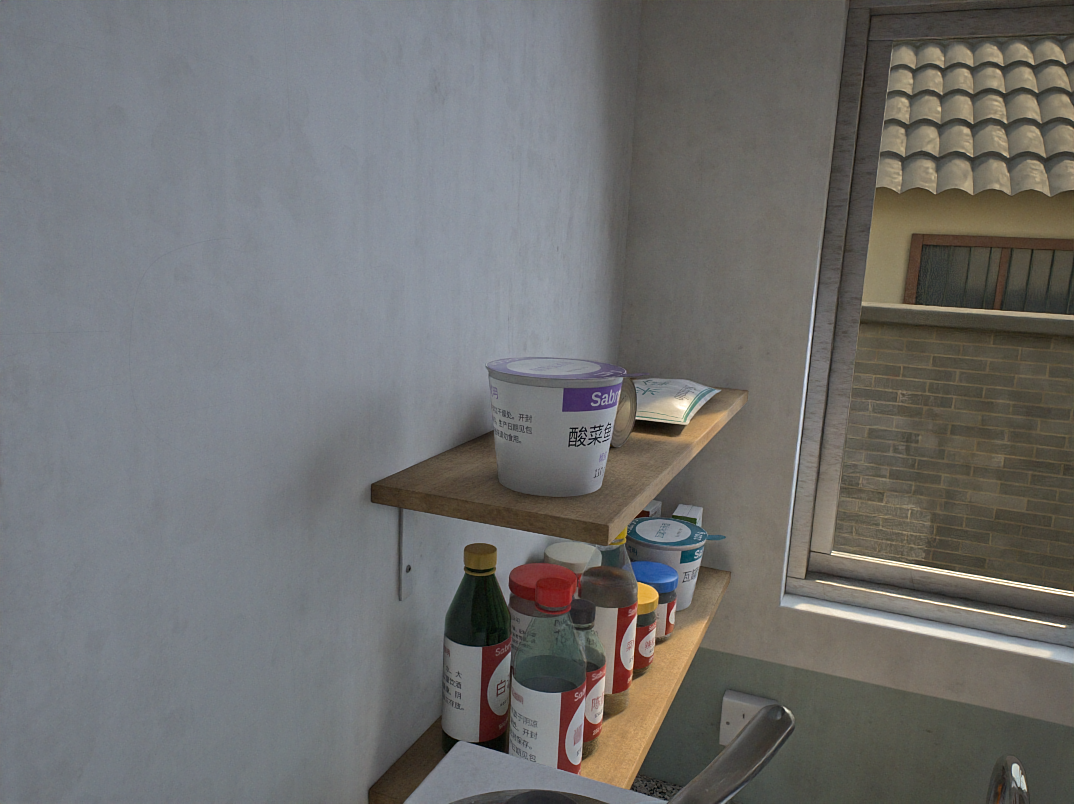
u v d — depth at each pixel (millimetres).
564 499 712
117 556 490
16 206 409
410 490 718
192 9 495
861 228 1316
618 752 865
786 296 1282
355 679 749
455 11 776
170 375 511
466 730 824
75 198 438
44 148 419
